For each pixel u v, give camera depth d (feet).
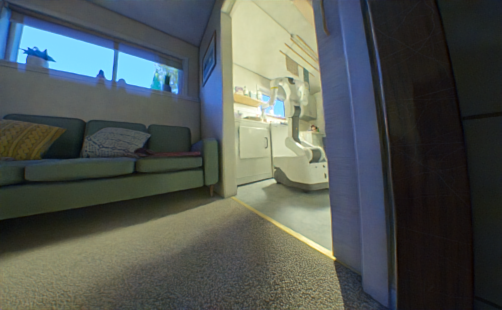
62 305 0.964
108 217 2.643
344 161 1.382
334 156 1.467
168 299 1.079
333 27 1.457
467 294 0.264
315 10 1.634
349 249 1.324
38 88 3.364
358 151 1.149
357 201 1.279
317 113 13.069
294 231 2.046
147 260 1.519
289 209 2.852
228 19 4.281
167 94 5.541
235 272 1.354
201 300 1.075
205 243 1.834
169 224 2.370
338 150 1.433
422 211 0.333
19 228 2.085
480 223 0.275
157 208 3.119
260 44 6.947
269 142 6.275
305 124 12.969
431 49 0.318
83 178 2.265
